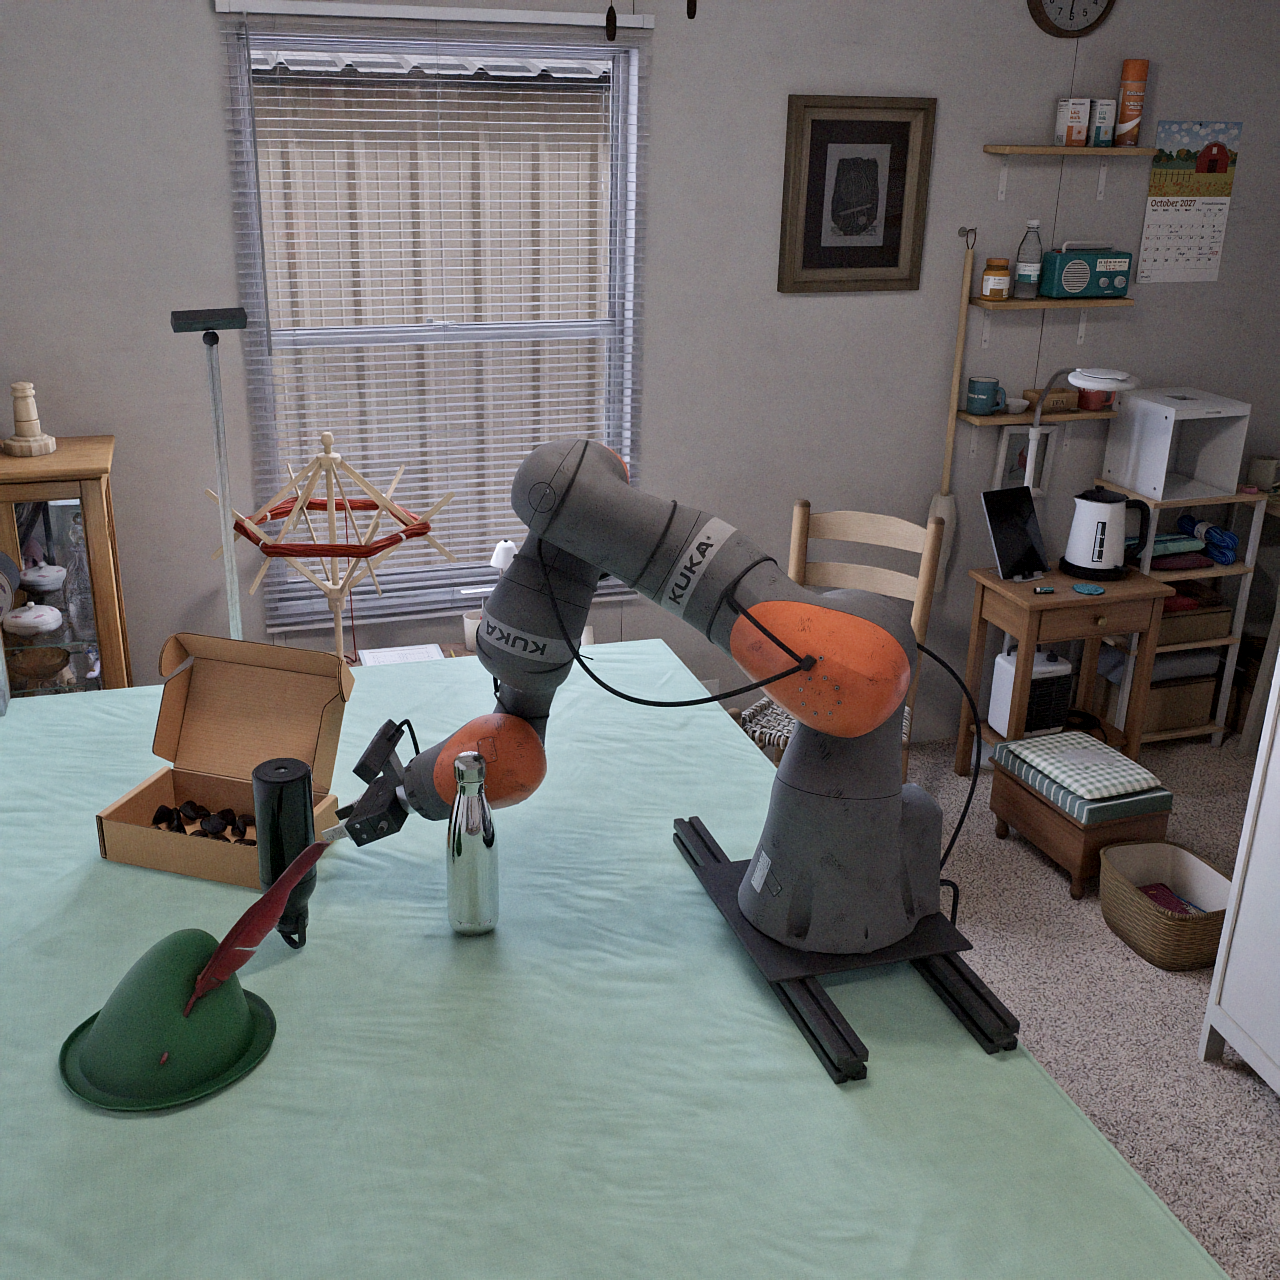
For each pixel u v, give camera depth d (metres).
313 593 3.502
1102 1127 2.723
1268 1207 2.536
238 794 2.187
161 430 3.284
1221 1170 2.619
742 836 2.189
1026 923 3.391
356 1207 1.450
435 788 1.938
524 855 2.120
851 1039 1.661
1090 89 3.744
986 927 3.374
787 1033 1.734
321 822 2.094
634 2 3.285
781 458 3.832
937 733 4.338
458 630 3.702
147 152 3.070
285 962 1.849
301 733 2.161
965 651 4.262
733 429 3.755
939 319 3.839
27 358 3.137
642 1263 1.390
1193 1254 1.417
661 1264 1.389
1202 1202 2.549
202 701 2.210
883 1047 1.713
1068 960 3.254
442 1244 1.407
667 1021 1.751
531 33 3.240
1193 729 4.284
